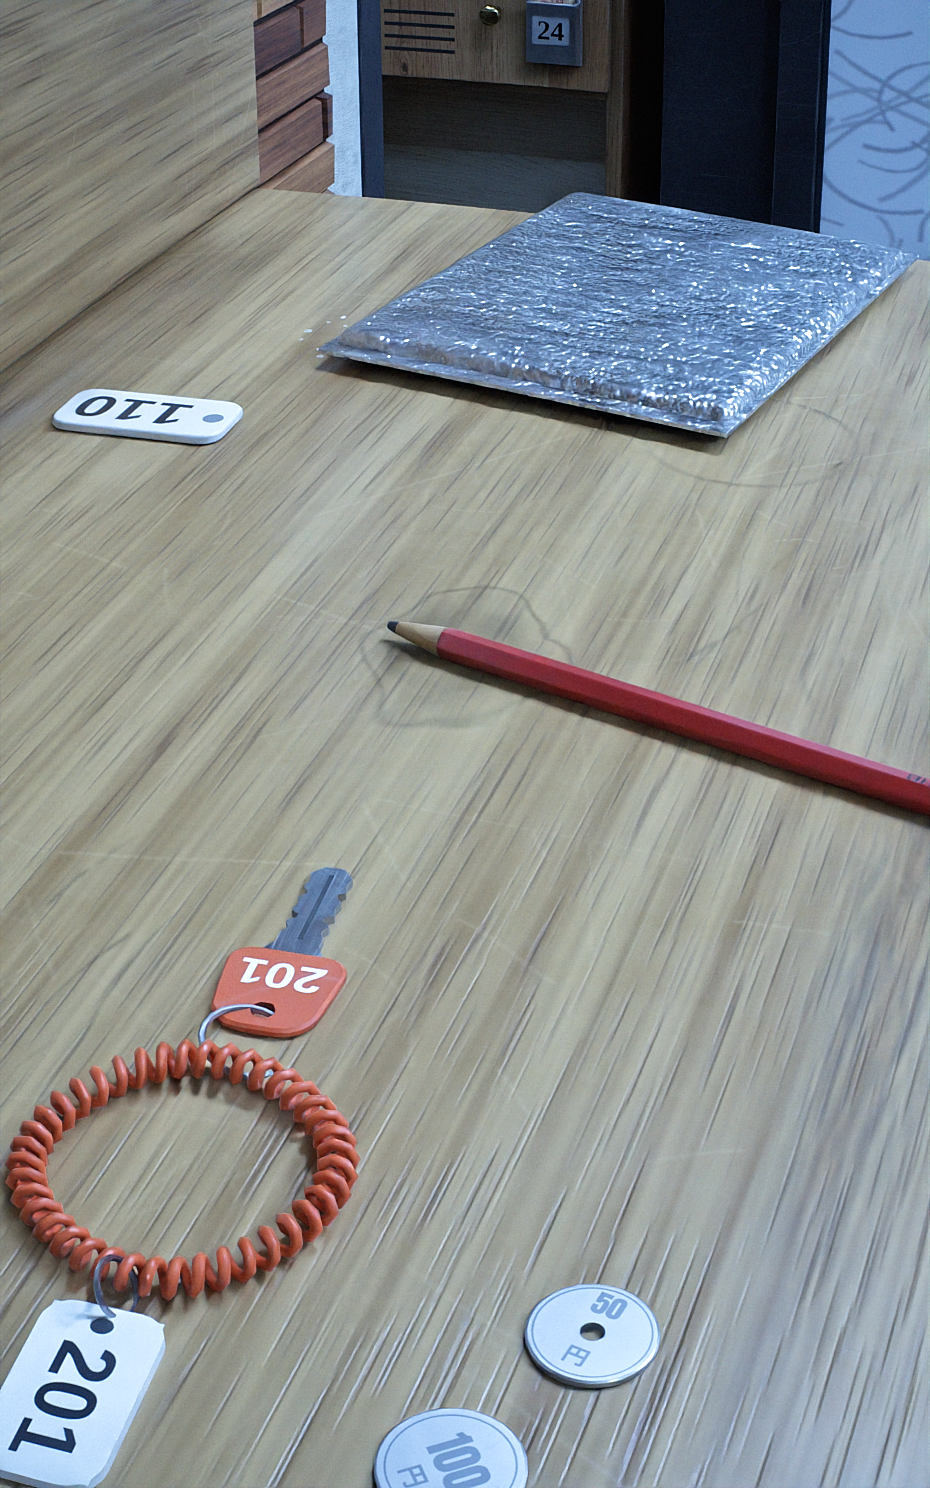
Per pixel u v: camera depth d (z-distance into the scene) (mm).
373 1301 323
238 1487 291
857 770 438
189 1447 297
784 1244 332
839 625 503
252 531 547
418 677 484
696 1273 327
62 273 665
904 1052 372
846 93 1903
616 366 613
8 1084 366
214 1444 298
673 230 719
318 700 475
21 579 526
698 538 542
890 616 507
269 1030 376
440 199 2621
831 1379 308
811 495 564
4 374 642
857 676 483
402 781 447
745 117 1989
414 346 629
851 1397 304
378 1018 382
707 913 408
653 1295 324
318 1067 370
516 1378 309
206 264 724
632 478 572
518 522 550
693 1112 360
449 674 485
